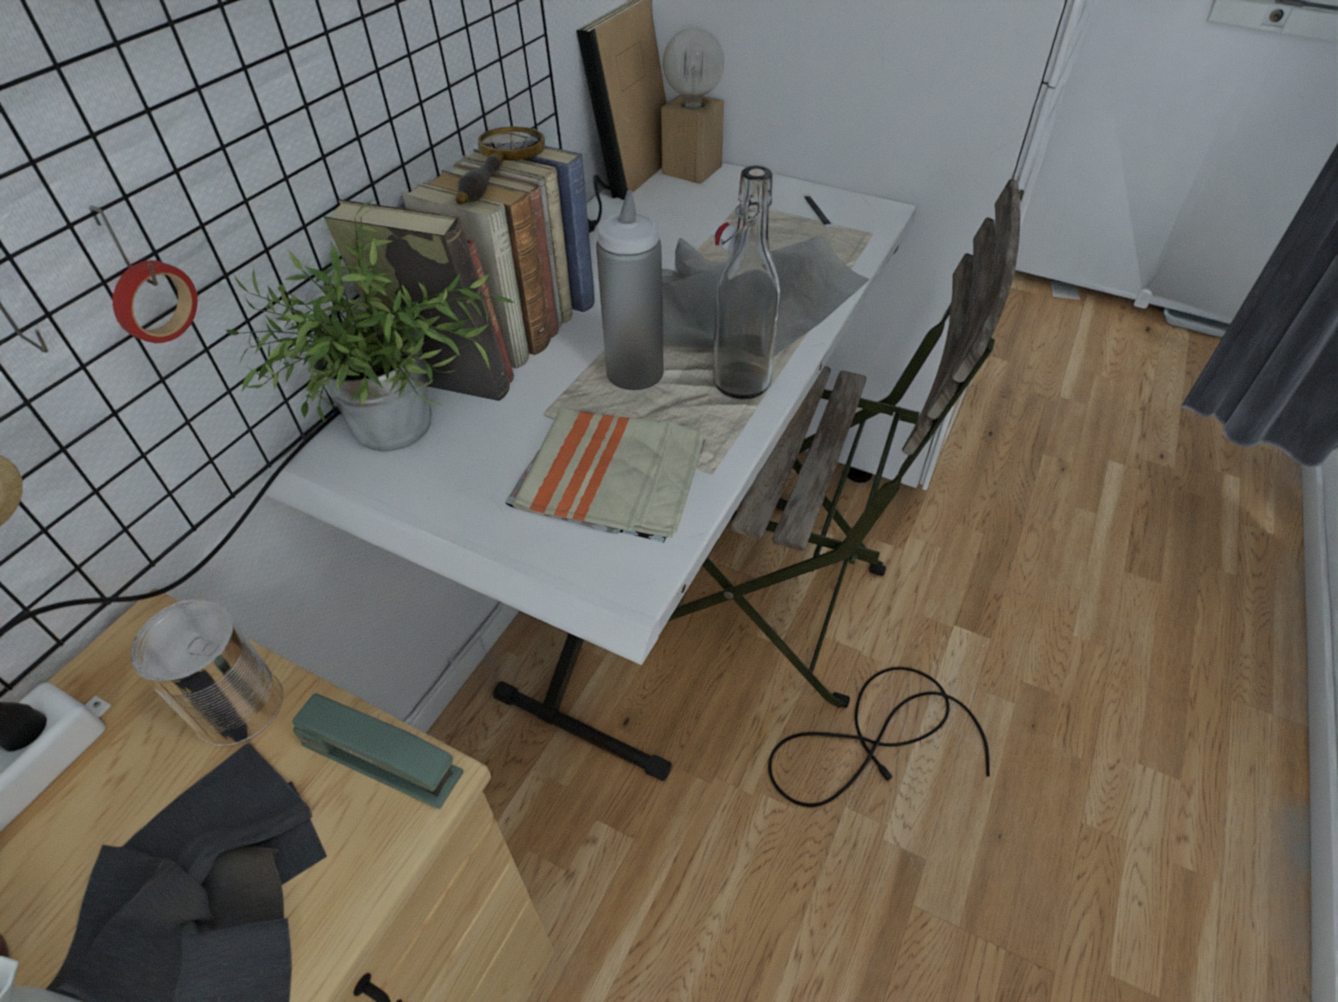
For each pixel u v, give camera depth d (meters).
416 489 0.857
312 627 1.050
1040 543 1.675
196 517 0.828
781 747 1.372
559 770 1.345
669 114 1.269
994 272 0.955
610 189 1.281
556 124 1.116
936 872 1.231
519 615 1.556
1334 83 1.710
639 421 0.906
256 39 0.712
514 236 0.893
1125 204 2.069
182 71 0.663
